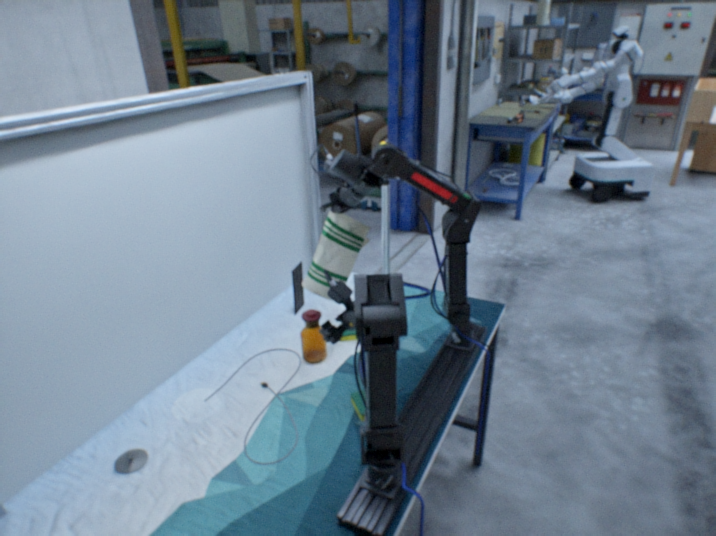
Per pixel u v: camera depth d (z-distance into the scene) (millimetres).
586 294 3149
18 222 900
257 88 1363
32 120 859
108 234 1070
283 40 8238
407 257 3685
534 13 6072
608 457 1979
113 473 1040
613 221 4274
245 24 6362
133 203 1112
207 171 1297
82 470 1049
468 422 1878
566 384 2377
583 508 1775
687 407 2225
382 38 7509
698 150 5437
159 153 1149
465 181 4395
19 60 1109
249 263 1531
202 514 949
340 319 1199
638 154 6362
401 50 3430
